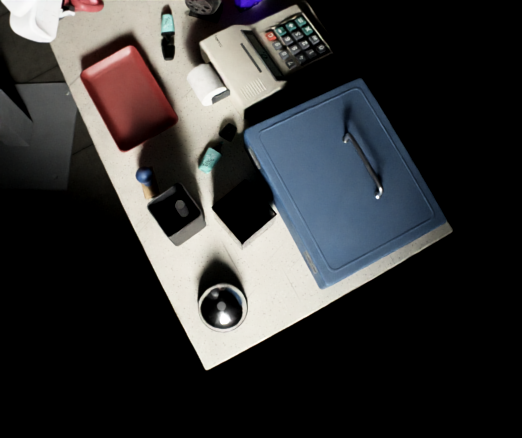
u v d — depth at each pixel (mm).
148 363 1735
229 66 911
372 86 1975
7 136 1764
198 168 918
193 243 899
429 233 914
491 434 1708
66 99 1917
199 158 931
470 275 1830
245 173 928
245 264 894
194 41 982
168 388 1720
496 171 1918
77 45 975
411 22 2045
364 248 823
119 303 1775
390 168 852
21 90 1922
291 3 1006
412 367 1756
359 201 839
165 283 883
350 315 1789
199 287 883
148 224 904
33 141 1878
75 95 952
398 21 2044
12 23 729
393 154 858
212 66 930
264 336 869
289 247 902
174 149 934
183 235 845
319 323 1781
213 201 915
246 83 904
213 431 1693
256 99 898
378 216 835
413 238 829
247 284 887
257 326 872
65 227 1826
